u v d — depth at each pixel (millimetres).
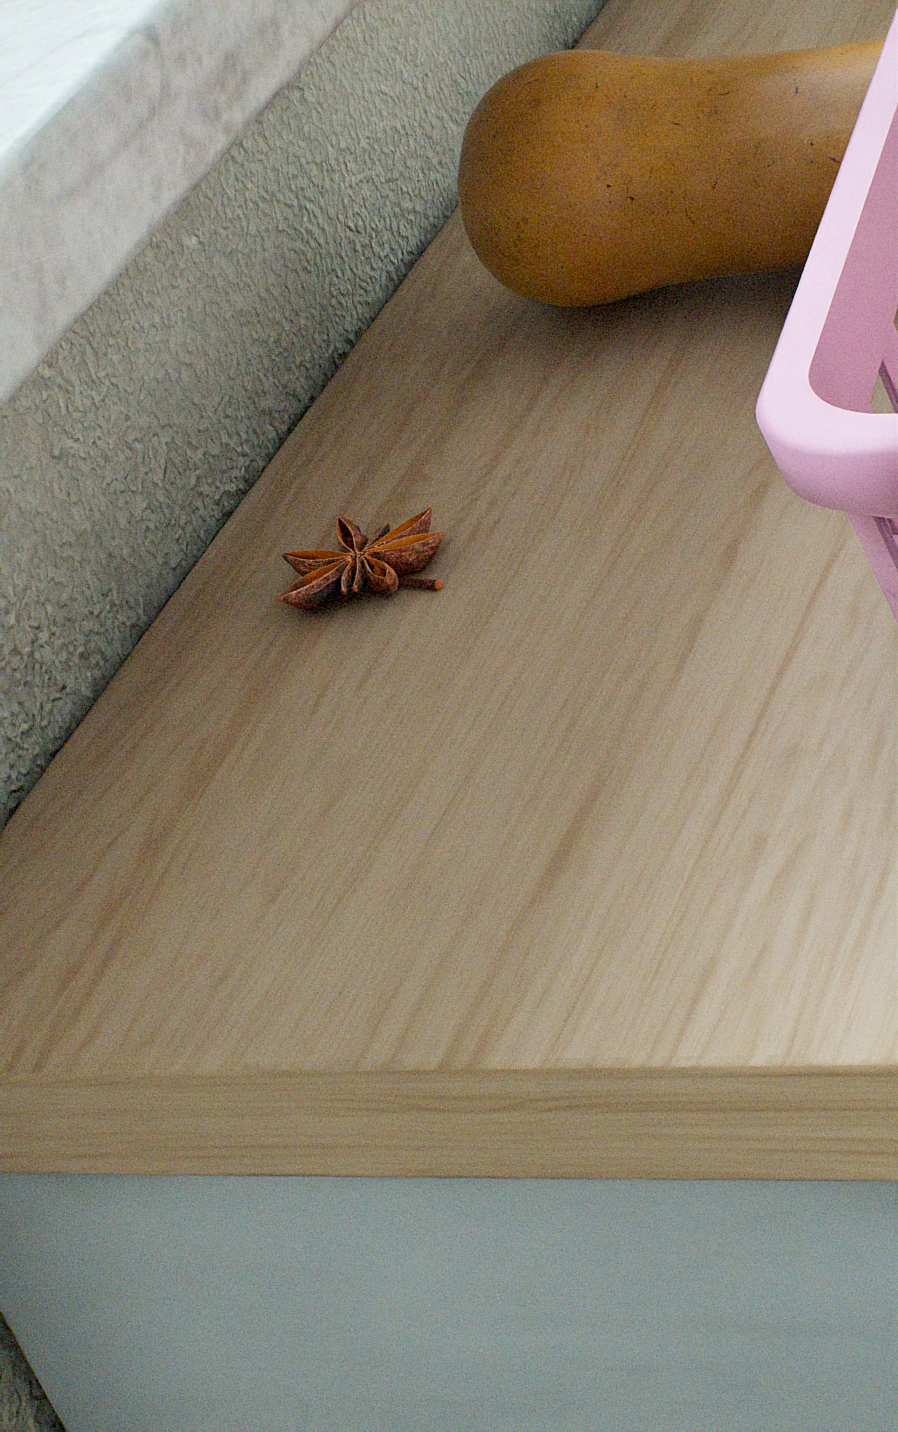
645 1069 453
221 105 490
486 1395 529
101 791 579
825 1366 493
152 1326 552
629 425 636
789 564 564
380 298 748
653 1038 457
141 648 624
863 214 492
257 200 698
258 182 699
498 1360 522
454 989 485
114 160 460
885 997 447
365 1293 524
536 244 663
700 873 490
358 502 648
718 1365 502
